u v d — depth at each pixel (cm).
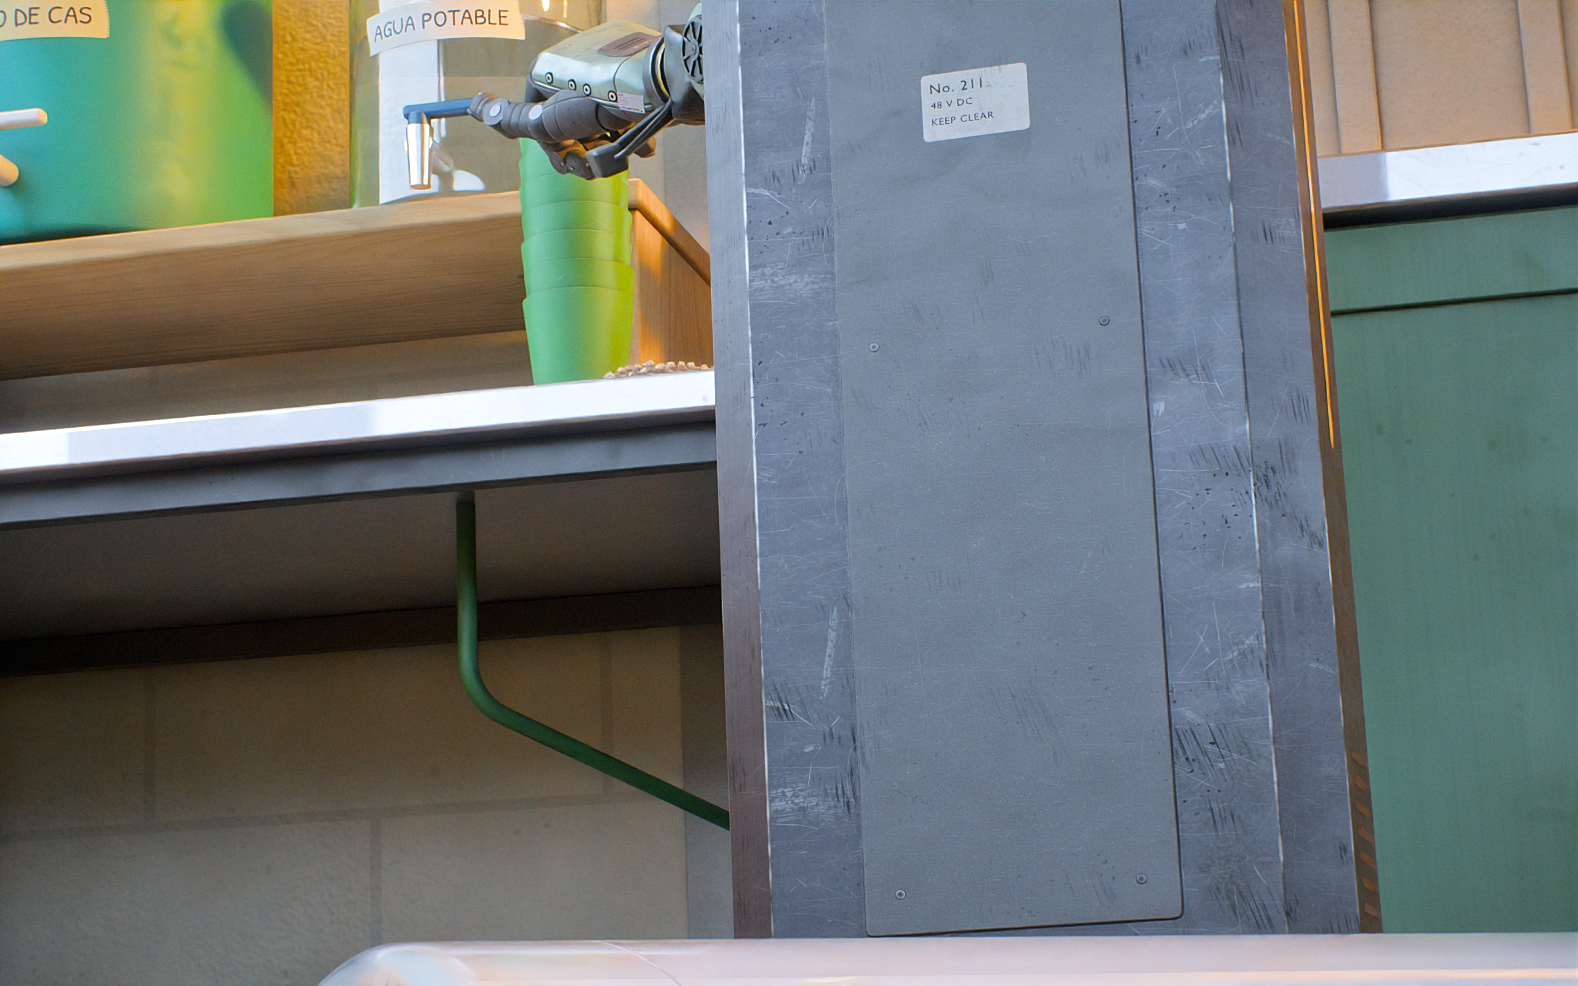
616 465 209.6
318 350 280.7
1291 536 130.8
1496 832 188.9
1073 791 129.7
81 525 232.4
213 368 282.5
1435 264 197.1
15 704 279.3
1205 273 133.2
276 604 263.2
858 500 135.2
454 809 268.1
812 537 135.7
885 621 133.7
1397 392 196.3
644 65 198.1
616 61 201.2
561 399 208.6
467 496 227.7
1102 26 136.8
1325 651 130.2
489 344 277.2
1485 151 196.6
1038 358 134.3
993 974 43.0
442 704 270.5
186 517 231.1
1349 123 263.8
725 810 241.3
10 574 248.2
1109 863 128.6
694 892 261.5
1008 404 134.2
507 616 264.9
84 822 275.3
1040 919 128.9
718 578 259.1
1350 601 136.2
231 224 249.5
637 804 264.6
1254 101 135.4
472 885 266.2
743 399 138.6
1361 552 194.6
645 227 245.0
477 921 265.4
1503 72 262.6
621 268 226.6
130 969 271.2
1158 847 128.1
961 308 135.8
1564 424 193.6
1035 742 130.6
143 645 271.6
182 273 255.7
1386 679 192.4
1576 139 195.5
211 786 273.4
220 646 270.0
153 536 236.8
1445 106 263.0
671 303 250.6
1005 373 134.6
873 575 134.3
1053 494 132.7
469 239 249.6
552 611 264.1
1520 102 261.7
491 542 242.8
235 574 251.1
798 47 141.0
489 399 209.7
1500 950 46.8
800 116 140.3
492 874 266.0
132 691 277.1
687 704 265.3
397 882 267.7
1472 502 193.8
